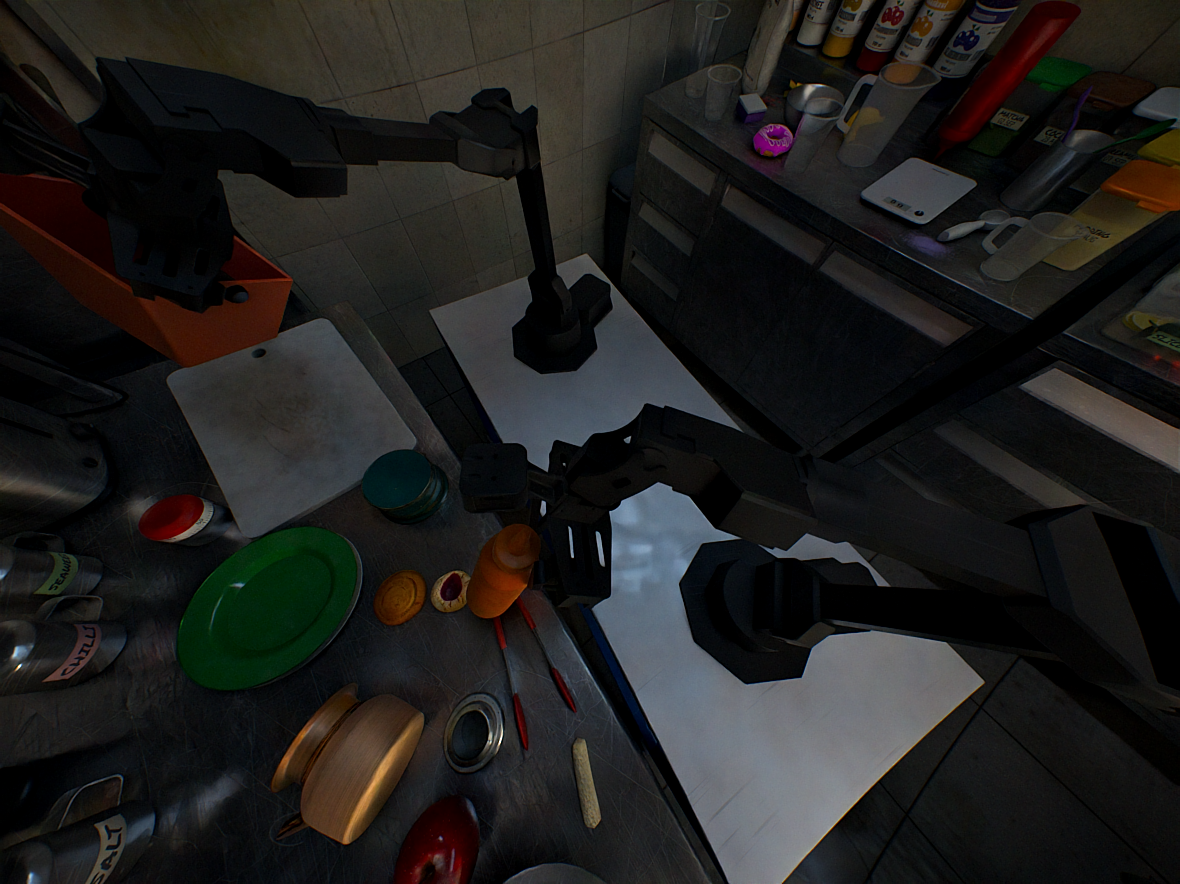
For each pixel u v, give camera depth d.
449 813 0.413
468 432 1.650
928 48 1.115
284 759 0.416
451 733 0.460
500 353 0.886
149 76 0.308
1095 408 0.864
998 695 1.281
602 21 1.340
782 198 1.077
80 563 0.560
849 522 0.244
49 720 0.509
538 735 0.495
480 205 1.485
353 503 0.627
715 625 0.621
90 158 0.343
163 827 0.467
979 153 1.113
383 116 1.156
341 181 0.380
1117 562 0.266
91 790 0.481
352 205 1.253
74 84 0.883
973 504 1.132
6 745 0.501
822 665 0.612
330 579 0.556
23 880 0.384
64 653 0.488
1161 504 0.872
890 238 0.964
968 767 1.200
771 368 1.395
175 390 0.701
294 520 0.609
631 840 0.459
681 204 1.347
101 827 0.431
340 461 0.645
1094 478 0.919
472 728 0.497
